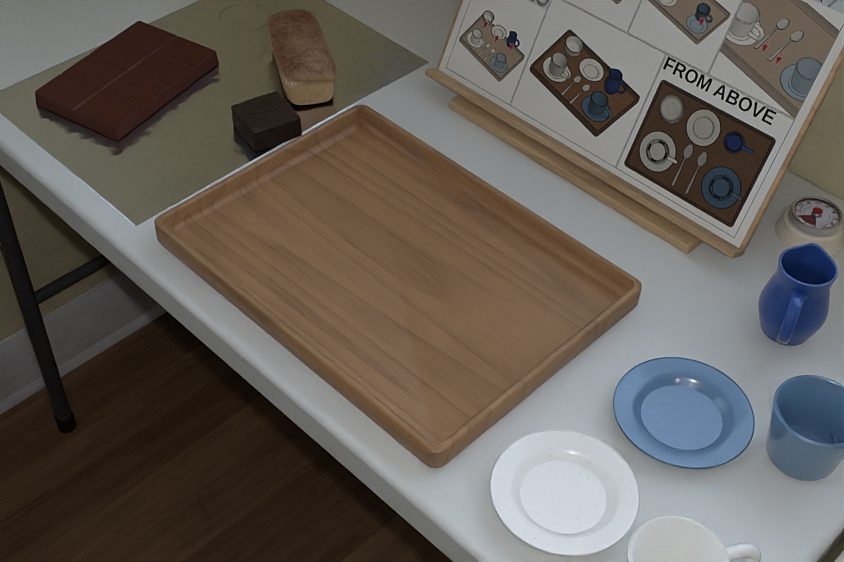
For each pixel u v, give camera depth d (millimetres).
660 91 1169
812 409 990
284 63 1301
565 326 1078
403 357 1044
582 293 1109
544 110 1259
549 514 933
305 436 1900
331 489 1828
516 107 1282
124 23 1430
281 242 1147
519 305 1095
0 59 1368
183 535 1760
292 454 1874
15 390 1920
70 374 1979
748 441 981
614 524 919
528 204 1211
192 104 1316
